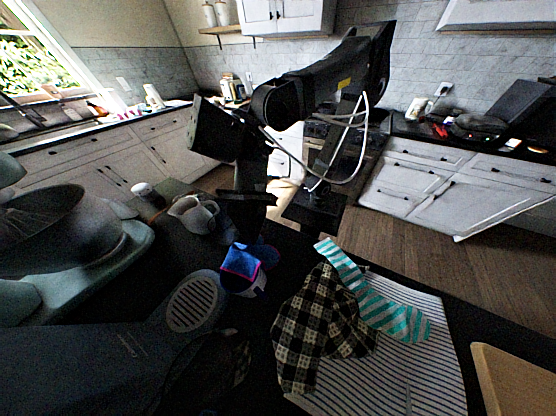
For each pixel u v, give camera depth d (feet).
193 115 0.553
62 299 0.939
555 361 0.800
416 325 0.919
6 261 0.691
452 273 3.958
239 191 0.714
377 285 1.094
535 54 2.658
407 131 3.249
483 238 4.699
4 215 0.755
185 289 1.009
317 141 4.219
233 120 0.584
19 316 0.831
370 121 3.397
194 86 6.689
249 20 3.527
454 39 2.956
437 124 3.581
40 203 1.007
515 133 2.734
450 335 0.891
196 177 6.946
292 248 1.314
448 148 3.017
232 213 0.727
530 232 4.840
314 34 3.756
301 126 4.198
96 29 3.969
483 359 0.771
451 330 0.908
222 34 4.834
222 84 4.938
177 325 0.871
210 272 1.090
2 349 0.385
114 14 4.130
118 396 0.488
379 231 4.924
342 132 1.086
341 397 0.731
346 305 0.924
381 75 0.819
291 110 0.691
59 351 0.463
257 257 0.942
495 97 3.243
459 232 4.300
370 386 0.755
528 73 2.834
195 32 5.156
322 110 3.722
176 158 5.644
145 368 0.592
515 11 2.042
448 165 3.234
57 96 3.817
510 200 3.161
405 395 0.731
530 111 2.472
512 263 4.119
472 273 3.948
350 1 3.205
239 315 0.977
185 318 0.888
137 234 1.290
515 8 2.026
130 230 1.320
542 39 2.527
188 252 1.289
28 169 3.010
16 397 0.327
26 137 3.483
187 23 5.050
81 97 4.126
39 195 0.986
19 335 0.436
